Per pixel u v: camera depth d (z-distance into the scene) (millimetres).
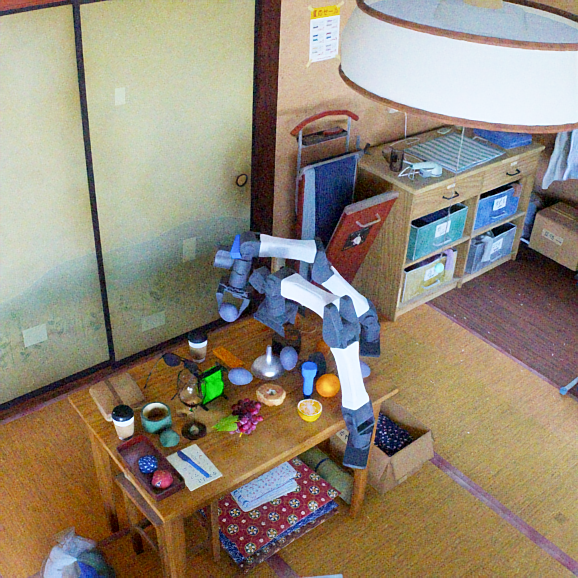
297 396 2266
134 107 2773
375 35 1027
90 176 2798
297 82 3240
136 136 2847
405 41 985
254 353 2436
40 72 2476
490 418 3208
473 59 946
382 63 1013
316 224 3484
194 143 3054
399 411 2929
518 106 964
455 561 2551
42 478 2795
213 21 2803
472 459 2992
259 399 2224
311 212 3437
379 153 3683
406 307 3816
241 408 2121
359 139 3698
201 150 3097
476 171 3592
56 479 2797
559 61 951
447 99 980
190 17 2726
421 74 978
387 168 3527
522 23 1064
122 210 2982
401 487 2855
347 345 1954
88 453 2930
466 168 3574
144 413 2125
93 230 2953
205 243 3382
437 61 963
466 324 3811
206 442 2081
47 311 3018
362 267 3854
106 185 2869
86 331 3213
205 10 2752
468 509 2762
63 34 2459
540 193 4659
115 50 2592
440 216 3751
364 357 3547
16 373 3062
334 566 2525
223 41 2884
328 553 2573
